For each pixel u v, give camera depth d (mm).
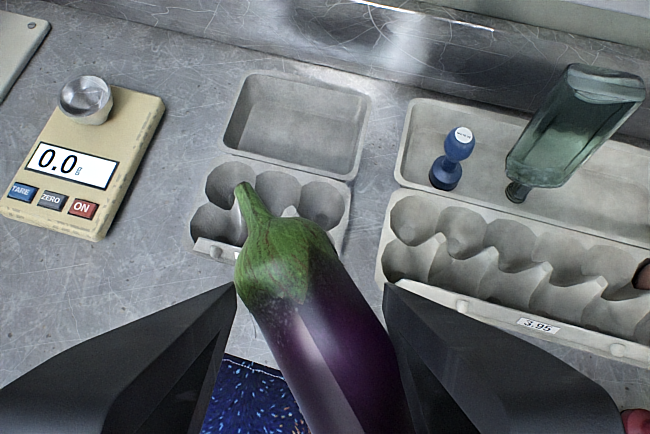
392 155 498
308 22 496
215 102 522
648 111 479
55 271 433
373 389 122
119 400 71
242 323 417
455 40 466
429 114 494
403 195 437
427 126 507
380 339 129
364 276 439
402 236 457
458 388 87
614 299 411
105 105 444
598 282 381
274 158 490
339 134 506
